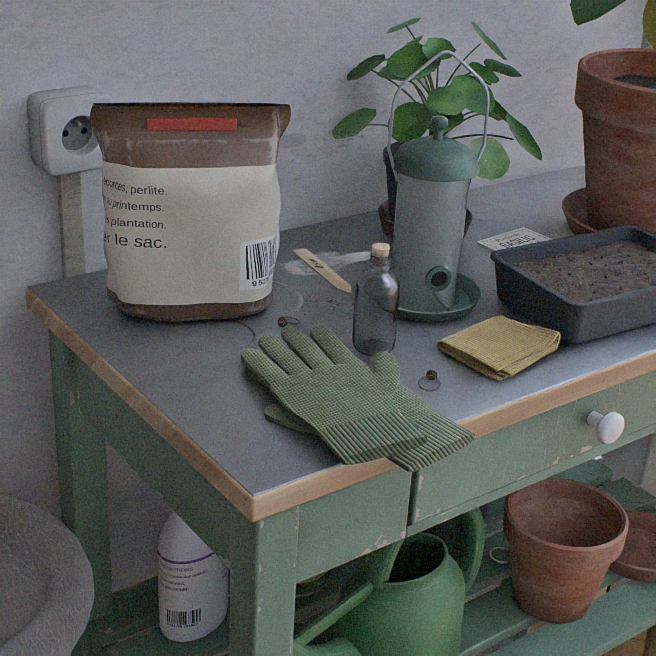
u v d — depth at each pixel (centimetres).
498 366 99.4
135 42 110.9
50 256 114.7
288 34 121.0
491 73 121.0
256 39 118.9
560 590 127.4
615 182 124.4
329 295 113.5
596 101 121.2
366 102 131.0
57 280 113.5
